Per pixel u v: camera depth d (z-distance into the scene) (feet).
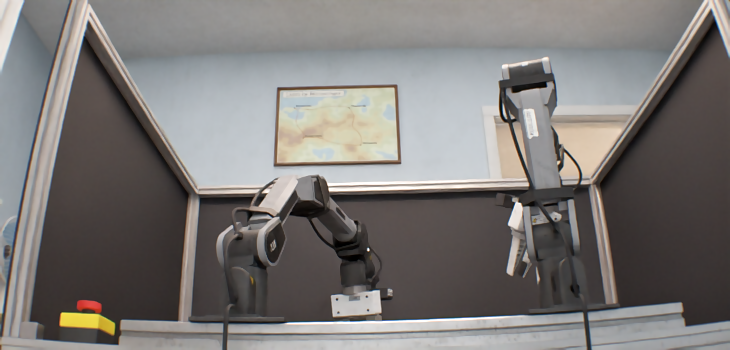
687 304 4.285
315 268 6.073
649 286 5.001
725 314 3.713
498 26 9.512
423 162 9.150
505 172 14.437
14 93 8.637
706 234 4.029
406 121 9.447
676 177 4.512
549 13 9.198
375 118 9.433
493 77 9.762
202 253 6.164
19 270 2.954
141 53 9.960
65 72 3.447
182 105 9.648
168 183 5.691
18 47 8.716
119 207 4.489
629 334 2.718
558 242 3.080
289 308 5.907
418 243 6.153
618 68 9.820
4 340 2.768
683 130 4.372
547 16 9.265
